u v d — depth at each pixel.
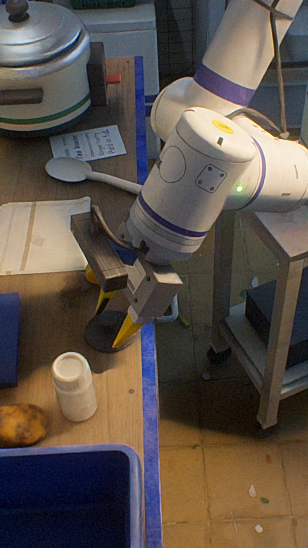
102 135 1.268
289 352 1.610
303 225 1.303
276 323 1.417
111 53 2.231
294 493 1.680
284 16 0.869
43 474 0.723
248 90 0.919
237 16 0.876
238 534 1.617
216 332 1.825
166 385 1.901
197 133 0.756
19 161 1.227
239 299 2.101
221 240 1.554
